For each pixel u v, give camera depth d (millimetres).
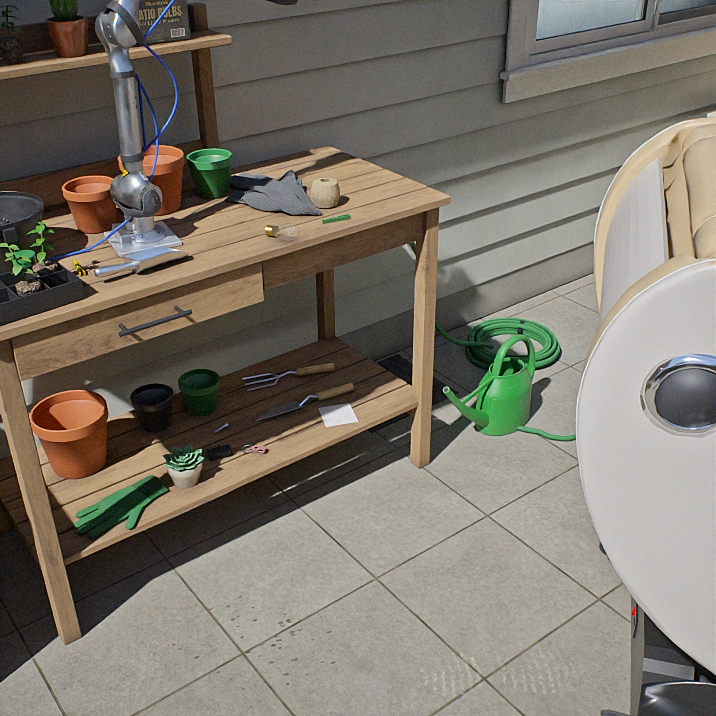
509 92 3084
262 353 2913
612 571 2329
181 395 2630
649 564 1529
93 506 2184
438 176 3068
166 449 2403
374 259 3051
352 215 2177
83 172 2215
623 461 1438
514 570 2336
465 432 2867
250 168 2483
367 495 2603
